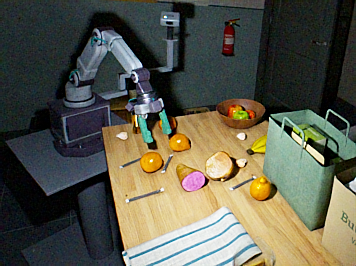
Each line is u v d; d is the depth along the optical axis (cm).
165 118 103.4
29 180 178.8
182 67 282.7
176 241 74.1
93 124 122.5
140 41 250.1
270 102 347.3
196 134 125.6
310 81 297.5
